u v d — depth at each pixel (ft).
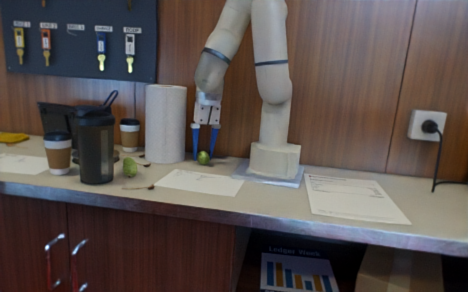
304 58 3.462
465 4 3.120
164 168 3.272
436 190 3.173
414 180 3.435
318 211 2.497
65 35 3.774
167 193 2.661
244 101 3.666
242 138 3.766
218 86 3.071
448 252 2.223
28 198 2.721
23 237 2.821
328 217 2.423
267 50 2.637
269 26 2.595
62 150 2.835
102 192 2.593
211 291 2.639
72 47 3.793
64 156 2.865
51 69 3.897
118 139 4.020
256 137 3.737
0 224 2.829
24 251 2.854
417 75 3.325
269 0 2.569
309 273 3.255
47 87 4.016
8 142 3.743
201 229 2.527
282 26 2.609
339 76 3.447
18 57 3.931
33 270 2.885
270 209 2.492
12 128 4.225
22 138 3.884
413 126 3.321
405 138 3.480
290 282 3.098
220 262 2.566
